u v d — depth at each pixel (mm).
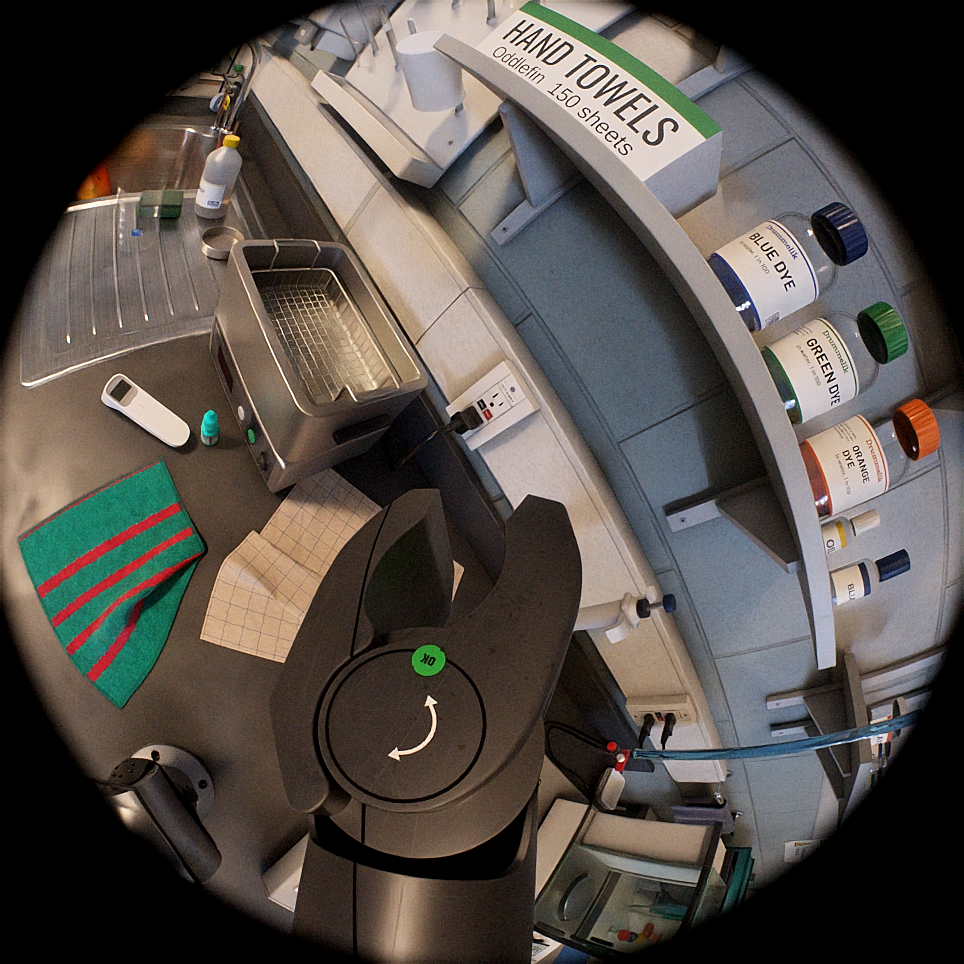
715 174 162
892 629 233
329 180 427
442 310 422
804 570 170
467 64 139
